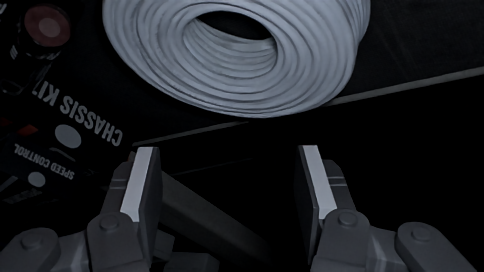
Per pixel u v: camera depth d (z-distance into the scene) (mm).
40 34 348
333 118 1813
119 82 480
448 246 123
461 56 354
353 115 1770
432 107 1635
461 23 328
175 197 783
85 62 462
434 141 1808
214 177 2508
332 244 123
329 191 144
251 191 2567
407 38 350
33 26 347
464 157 1863
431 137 1789
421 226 127
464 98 1561
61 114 488
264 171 2327
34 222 930
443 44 348
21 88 405
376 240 132
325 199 141
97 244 122
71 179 510
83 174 545
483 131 1694
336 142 1959
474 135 1726
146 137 573
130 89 488
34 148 489
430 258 119
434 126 1727
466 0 311
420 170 2018
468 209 2237
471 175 1969
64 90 495
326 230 128
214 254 973
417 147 1869
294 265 1037
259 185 2481
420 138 1810
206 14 371
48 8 358
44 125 472
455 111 1629
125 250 121
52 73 487
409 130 1780
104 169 520
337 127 1861
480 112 1606
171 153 2362
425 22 334
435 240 125
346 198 148
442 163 1932
